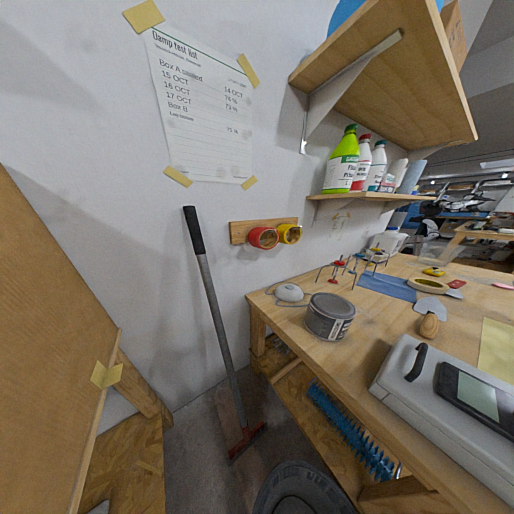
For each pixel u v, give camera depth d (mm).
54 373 188
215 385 804
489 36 865
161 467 446
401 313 492
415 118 517
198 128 307
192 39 254
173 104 273
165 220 348
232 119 333
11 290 169
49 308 209
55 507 147
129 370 426
